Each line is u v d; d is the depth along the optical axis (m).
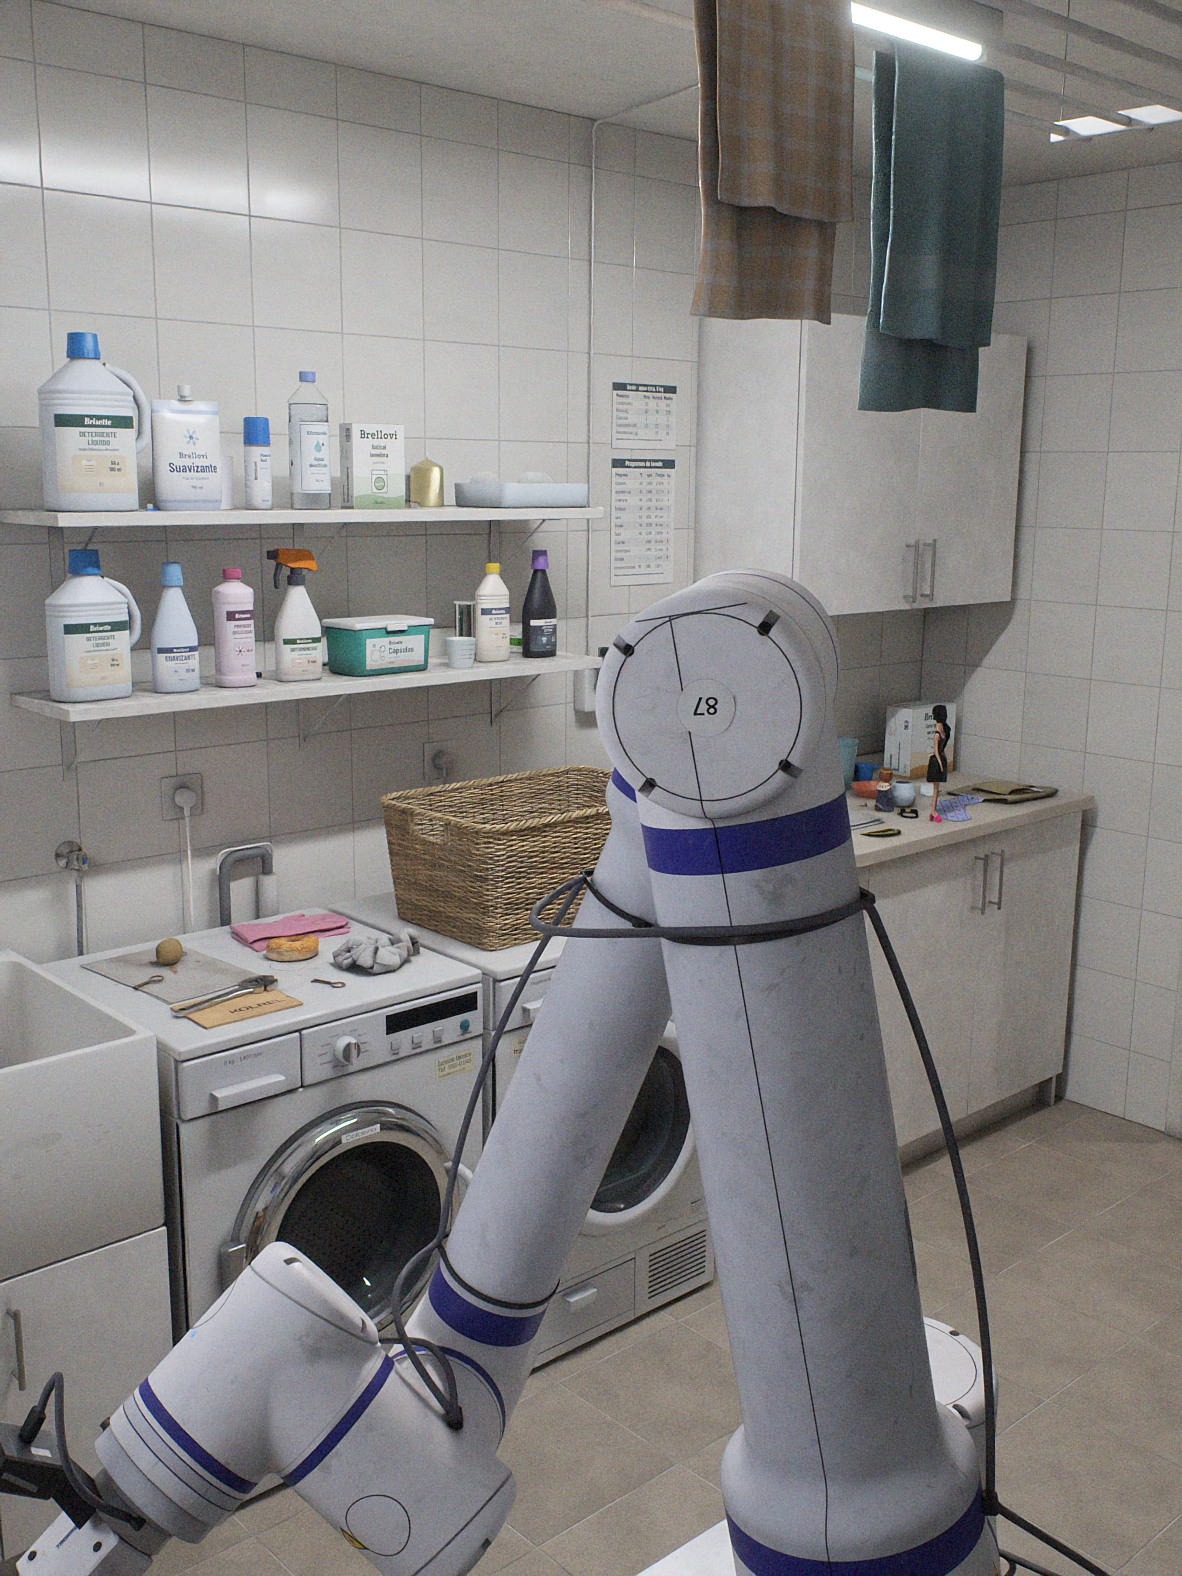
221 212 2.857
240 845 3.093
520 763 3.559
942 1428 0.922
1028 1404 2.934
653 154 3.543
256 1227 2.492
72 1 2.586
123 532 2.825
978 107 1.963
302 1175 2.526
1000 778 4.402
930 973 3.781
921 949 3.738
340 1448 0.971
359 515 2.868
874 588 3.797
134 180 2.737
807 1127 0.844
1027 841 3.988
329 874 3.249
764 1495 0.900
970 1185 3.843
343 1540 2.543
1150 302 3.893
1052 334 4.104
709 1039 0.853
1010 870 3.955
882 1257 0.869
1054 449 4.143
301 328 3.005
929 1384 0.907
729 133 1.554
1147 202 3.865
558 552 3.537
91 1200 2.339
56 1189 2.297
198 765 3.002
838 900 0.840
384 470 2.957
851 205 1.681
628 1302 3.168
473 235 3.242
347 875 3.281
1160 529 3.951
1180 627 3.945
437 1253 2.758
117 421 2.559
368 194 3.058
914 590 3.851
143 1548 0.964
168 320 2.821
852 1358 0.867
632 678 0.796
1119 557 4.044
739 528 3.711
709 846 0.823
